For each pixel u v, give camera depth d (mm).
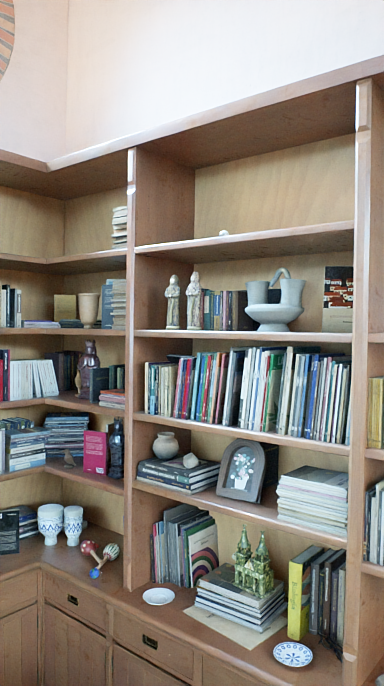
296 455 2033
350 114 1708
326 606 1769
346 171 1891
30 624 2341
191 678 1808
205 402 1867
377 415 1470
